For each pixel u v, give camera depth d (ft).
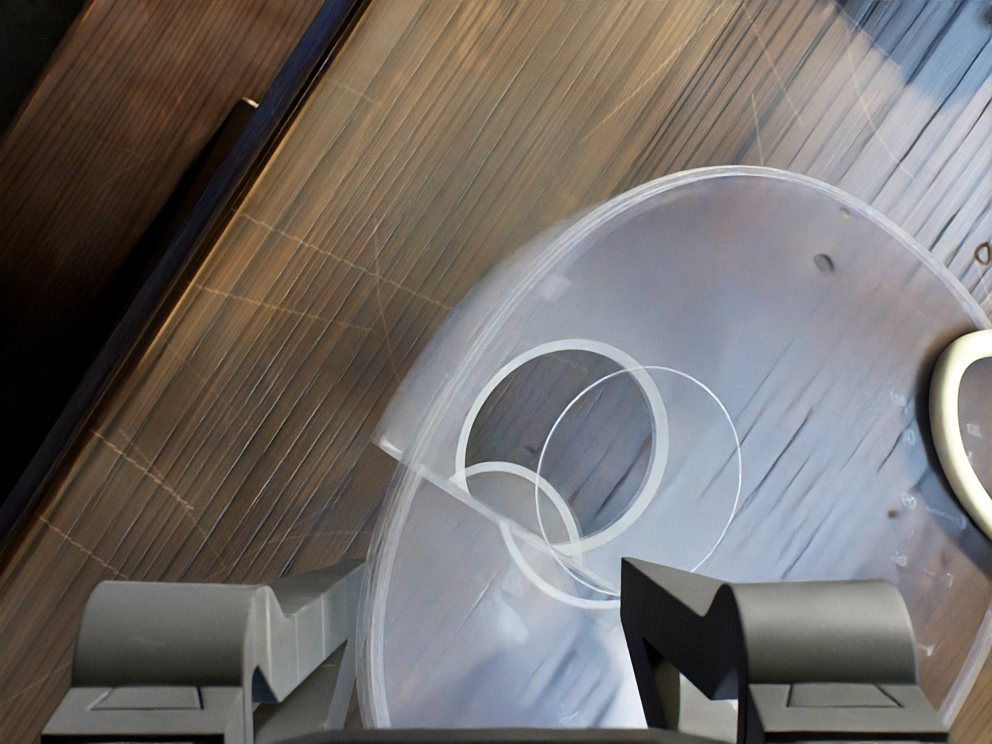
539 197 0.955
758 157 0.995
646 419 1.023
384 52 0.898
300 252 0.916
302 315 0.927
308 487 0.960
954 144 1.040
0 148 2.614
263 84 2.721
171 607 0.590
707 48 0.963
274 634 0.623
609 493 1.030
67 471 0.912
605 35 0.939
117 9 2.607
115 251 2.720
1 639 0.924
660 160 0.974
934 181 1.043
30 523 0.915
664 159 0.974
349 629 0.776
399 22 0.896
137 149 2.683
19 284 2.683
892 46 1.004
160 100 2.672
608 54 0.943
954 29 1.015
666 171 0.977
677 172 0.980
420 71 0.908
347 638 0.773
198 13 2.652
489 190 0.943
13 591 0.918
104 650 0.580
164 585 0.603
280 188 0.901
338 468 0.962
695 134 0.976
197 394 0.920
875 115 1.014
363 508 0.976
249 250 0.905
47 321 2.717
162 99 2.673
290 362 0.933
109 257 2.720
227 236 0.901
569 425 1.006
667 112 0.966
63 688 0.945
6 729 0.941
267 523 0.958
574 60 0.937
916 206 1.044
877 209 1.035
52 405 2.761
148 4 2.621
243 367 0.924
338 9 0.904
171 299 0.905
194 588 0.600
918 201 1.044
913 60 1.012
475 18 0.910
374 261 0.932
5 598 0.918
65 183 2.660
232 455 0.938
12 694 0.936
